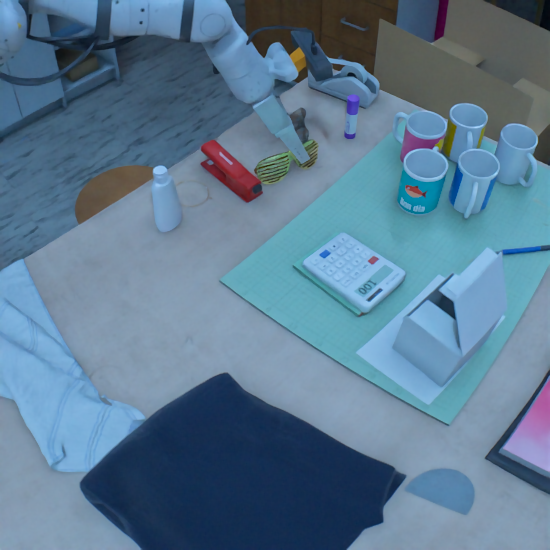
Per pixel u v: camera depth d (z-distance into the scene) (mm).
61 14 777
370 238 919
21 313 755
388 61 1988
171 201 924
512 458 507
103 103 2914
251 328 775
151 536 425
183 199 1022
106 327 768
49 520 456
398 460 555
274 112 951
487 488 485
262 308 803
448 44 2266
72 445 573
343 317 780
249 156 1124
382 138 1159
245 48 876
